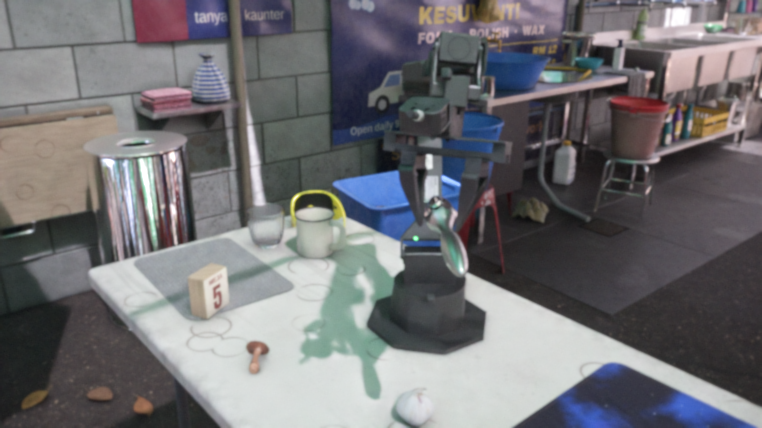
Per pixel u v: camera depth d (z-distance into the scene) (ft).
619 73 12.455
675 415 2.973
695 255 10.517
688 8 17.646
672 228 11.613
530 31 13.662
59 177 8.218
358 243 4.834
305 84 10.554
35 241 8.583
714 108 17.457
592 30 15.128
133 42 8.666
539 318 3.808
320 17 10.371
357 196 6.897
